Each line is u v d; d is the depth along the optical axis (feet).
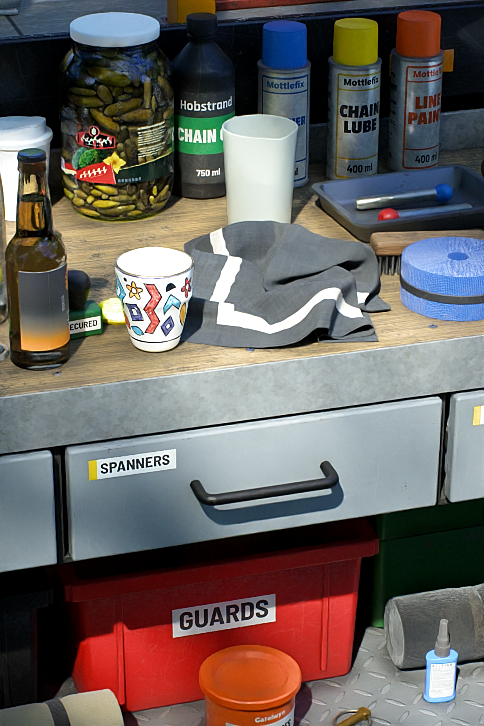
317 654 7.453
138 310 6.116
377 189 7.514
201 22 7.287
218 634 7.263
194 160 7.459
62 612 7.469
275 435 6.271
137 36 7.024
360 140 7.607
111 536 6.244
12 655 7.022
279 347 6.271
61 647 7.671
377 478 6.467
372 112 7.582
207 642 7.265
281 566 7.166
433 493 6.565
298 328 6.308
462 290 6.413
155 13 7.881
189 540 6.343
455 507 7.703
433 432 6.457
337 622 7.408
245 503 6.348
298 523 6.447
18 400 5.949
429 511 7.671
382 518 7.623
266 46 7.442
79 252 7.027
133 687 7.261
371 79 7.515
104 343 6.294
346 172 7.667
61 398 5.992
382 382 6.330
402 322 6.459
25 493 6.078
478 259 6.545
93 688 7.208
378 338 6.339
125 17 7.236
